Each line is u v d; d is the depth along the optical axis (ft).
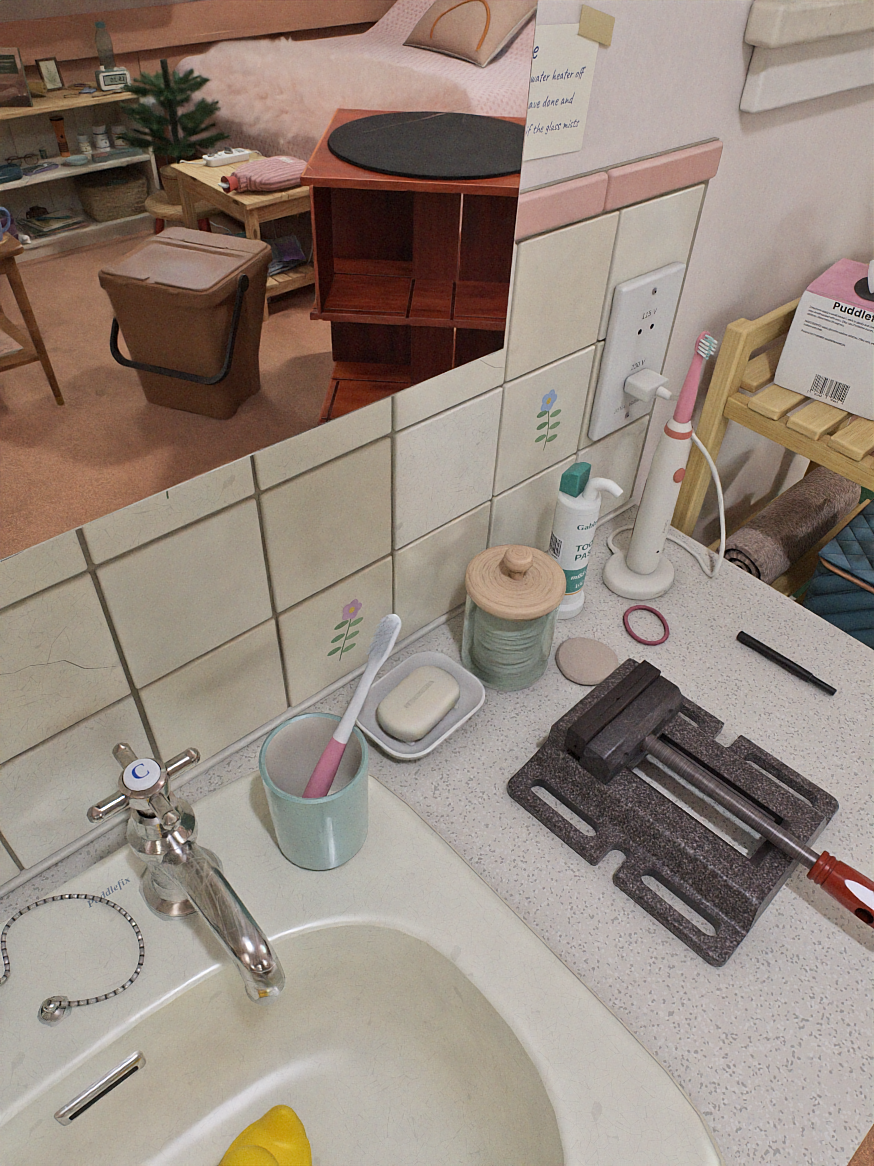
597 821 2.052
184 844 1.692
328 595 2.125
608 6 1.719
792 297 3.108
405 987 1.958
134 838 1.677
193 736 2.064
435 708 2.215
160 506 1.610
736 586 2.753
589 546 2.442
